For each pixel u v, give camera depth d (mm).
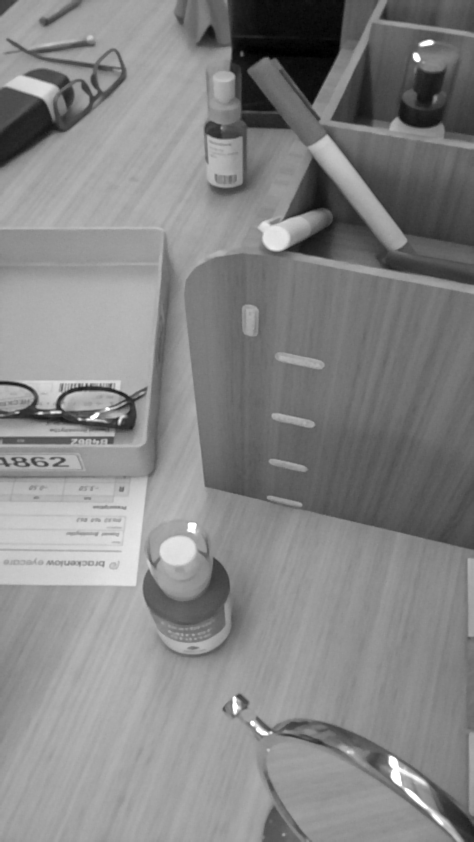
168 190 745
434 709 462
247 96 804
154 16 946
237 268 337
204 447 497
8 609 497
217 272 343
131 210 728
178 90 848
